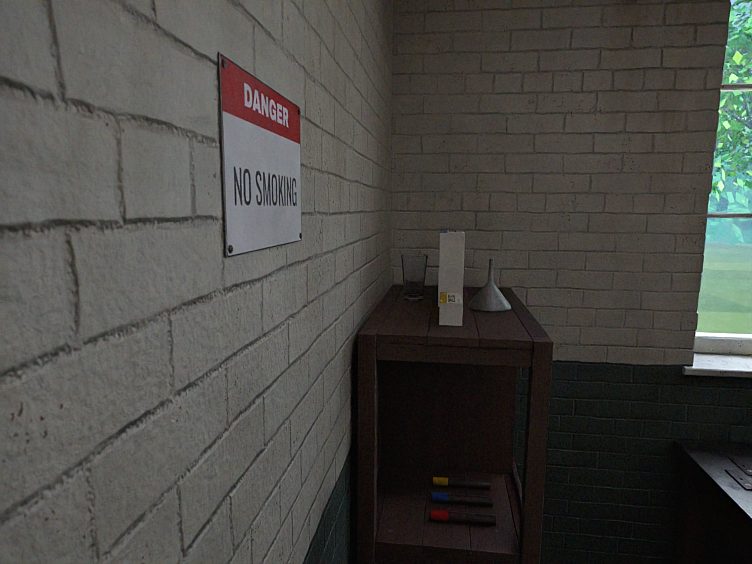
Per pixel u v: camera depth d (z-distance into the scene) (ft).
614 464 6.956
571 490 7.087
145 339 1.295
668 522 6.979
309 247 2.829
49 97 0.961
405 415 5.549
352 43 3.883
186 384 1.510
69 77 1.010
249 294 1.977
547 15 6.236
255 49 1.965
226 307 1.772
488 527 4.585
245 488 1.995
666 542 7.024
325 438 3.364
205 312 1.617
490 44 6.367
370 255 5.142
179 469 1.484
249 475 2.033
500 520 4.690
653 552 7.069
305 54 2.640
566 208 6.541
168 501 1.428
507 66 6.380
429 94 6.548
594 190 6.466
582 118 6.358
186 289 1.493
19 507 0.920
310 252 2.853
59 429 1.011
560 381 6.881
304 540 2.907
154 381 1.341
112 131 1.144
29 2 0.909
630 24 6.134
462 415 5.467
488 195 6.641
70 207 1.023
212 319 1.667
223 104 1.678
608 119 6.322
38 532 0.966
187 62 1.461
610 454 6.942
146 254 1.288
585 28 6.203
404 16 6.447
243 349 1.934
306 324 2.814
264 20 2.050
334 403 3.616
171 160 1.392
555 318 6.766
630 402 6.803
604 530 7.112
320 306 3.121
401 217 6.827
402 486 5.246
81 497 1.079
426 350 4.083
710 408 6.682
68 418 1.035
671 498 6.925
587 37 6.215
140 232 1.260
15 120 0.887
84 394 1.079
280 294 2.352
